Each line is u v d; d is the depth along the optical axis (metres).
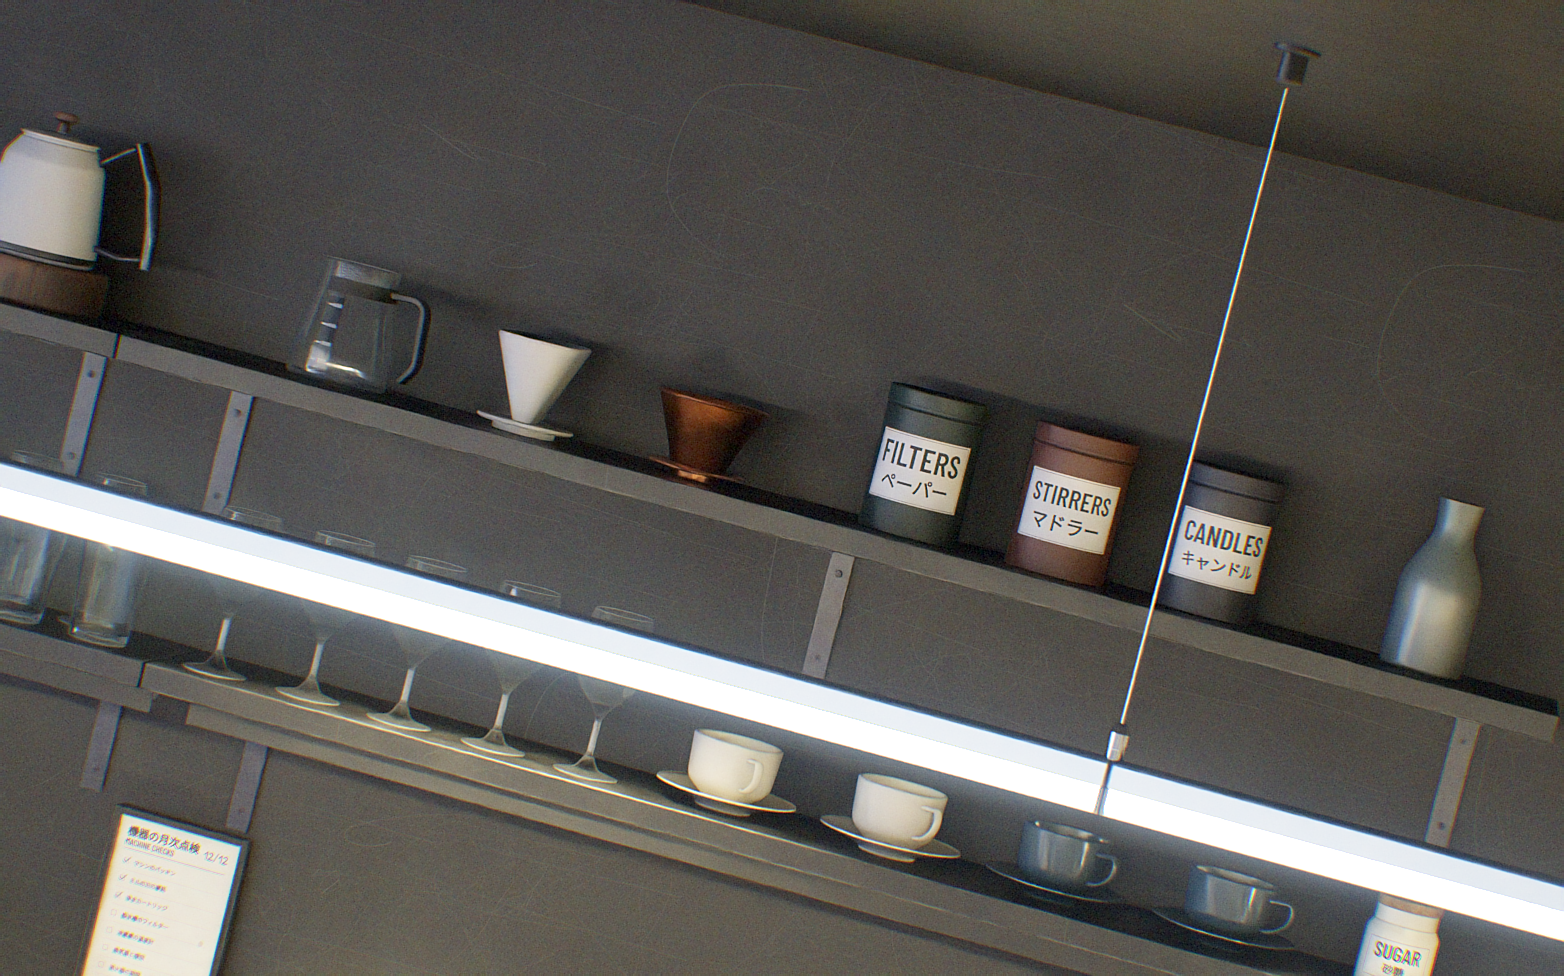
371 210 4.809
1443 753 4.654
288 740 4.621
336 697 4.739
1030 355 4.708
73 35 4.853
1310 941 4.678
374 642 4.819
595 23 4.769
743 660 2.726
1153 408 4.691
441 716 4.797
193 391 4.842
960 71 4.708
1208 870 4.605
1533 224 4.629
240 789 4.838
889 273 4.728
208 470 4.842
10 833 4.883
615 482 4.560
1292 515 4.672
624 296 4.770
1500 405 4.638
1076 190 4.697
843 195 4.734
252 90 4.825
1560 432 4.629
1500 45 2.194
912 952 4.740
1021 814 4.720
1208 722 4.689
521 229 4.785
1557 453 4.630
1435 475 4.649
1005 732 2.698
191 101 4.836
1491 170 3.745
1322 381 4.664
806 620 4.749
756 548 4.755
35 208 4.693
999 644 4.720
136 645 4.746
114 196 4.850
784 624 4.753
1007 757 2.694
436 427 4.586
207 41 4.832
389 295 4.675
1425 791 4.657
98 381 4.851
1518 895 2.651
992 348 4.714
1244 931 4.538
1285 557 4.674
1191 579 4.529
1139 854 4.703
